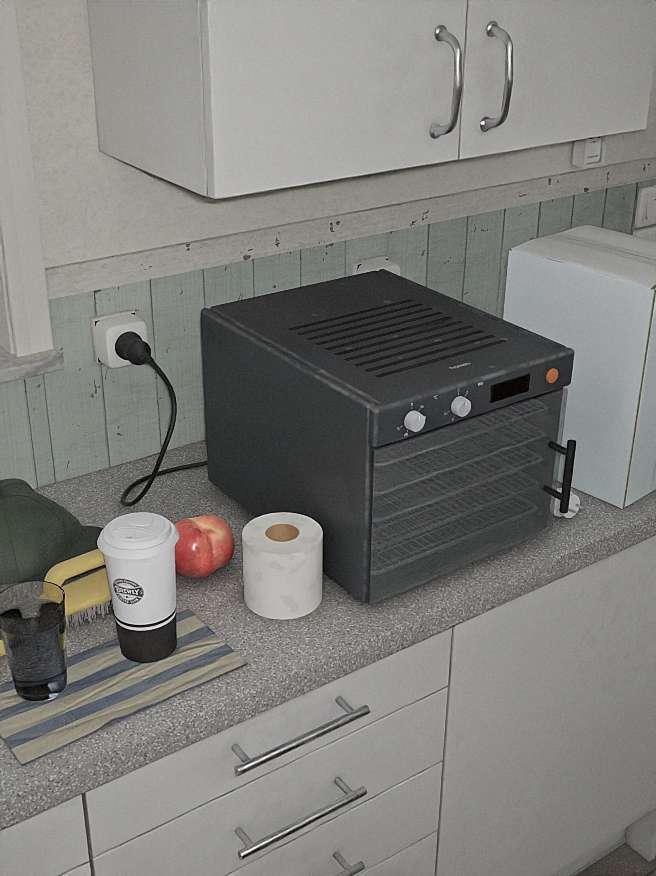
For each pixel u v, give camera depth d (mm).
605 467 1716
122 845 1354
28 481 1764
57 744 1237
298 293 1693
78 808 1289
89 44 1563
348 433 1388
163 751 1278
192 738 1298
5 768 1209
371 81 1453
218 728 1317
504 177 2124
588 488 1754
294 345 1505
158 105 1437
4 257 1591
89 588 1452
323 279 1958
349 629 1438
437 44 1493
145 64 1437
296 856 1563
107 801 1312
